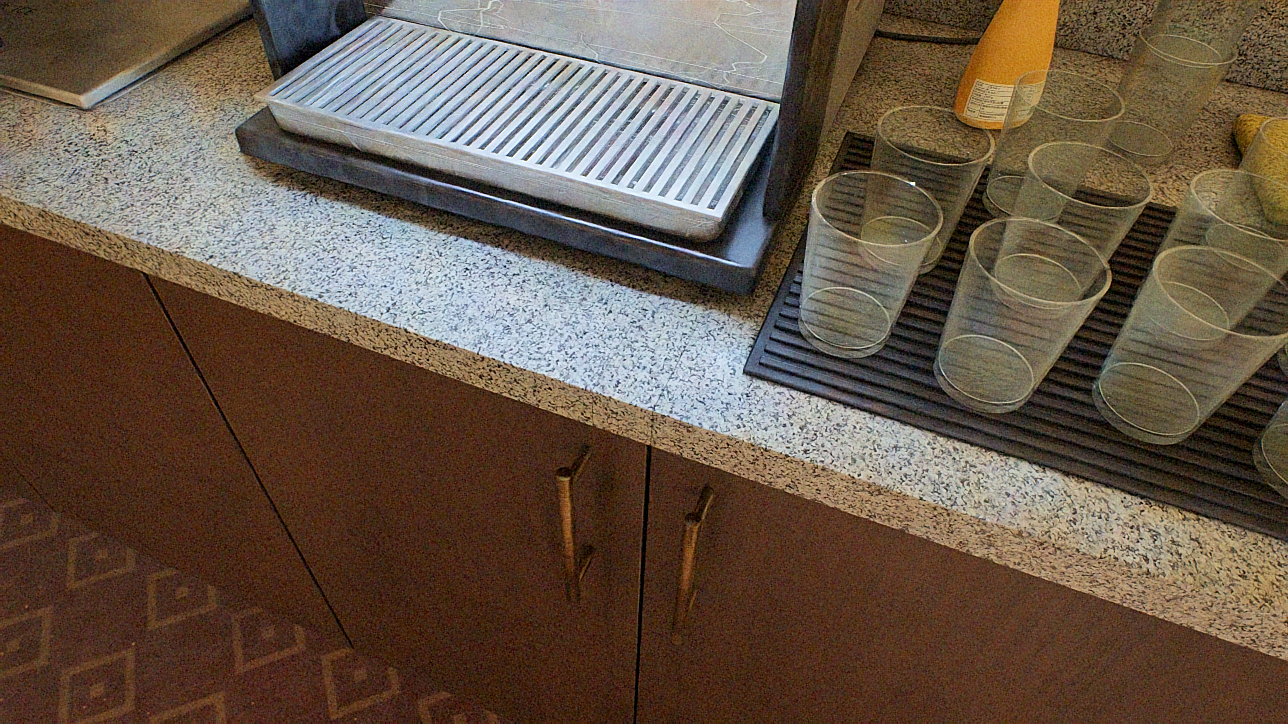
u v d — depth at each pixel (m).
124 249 0.593
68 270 0.708
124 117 0.691
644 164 0.541
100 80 0.702
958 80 0.780
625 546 0.661
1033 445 0.465
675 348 0.519
